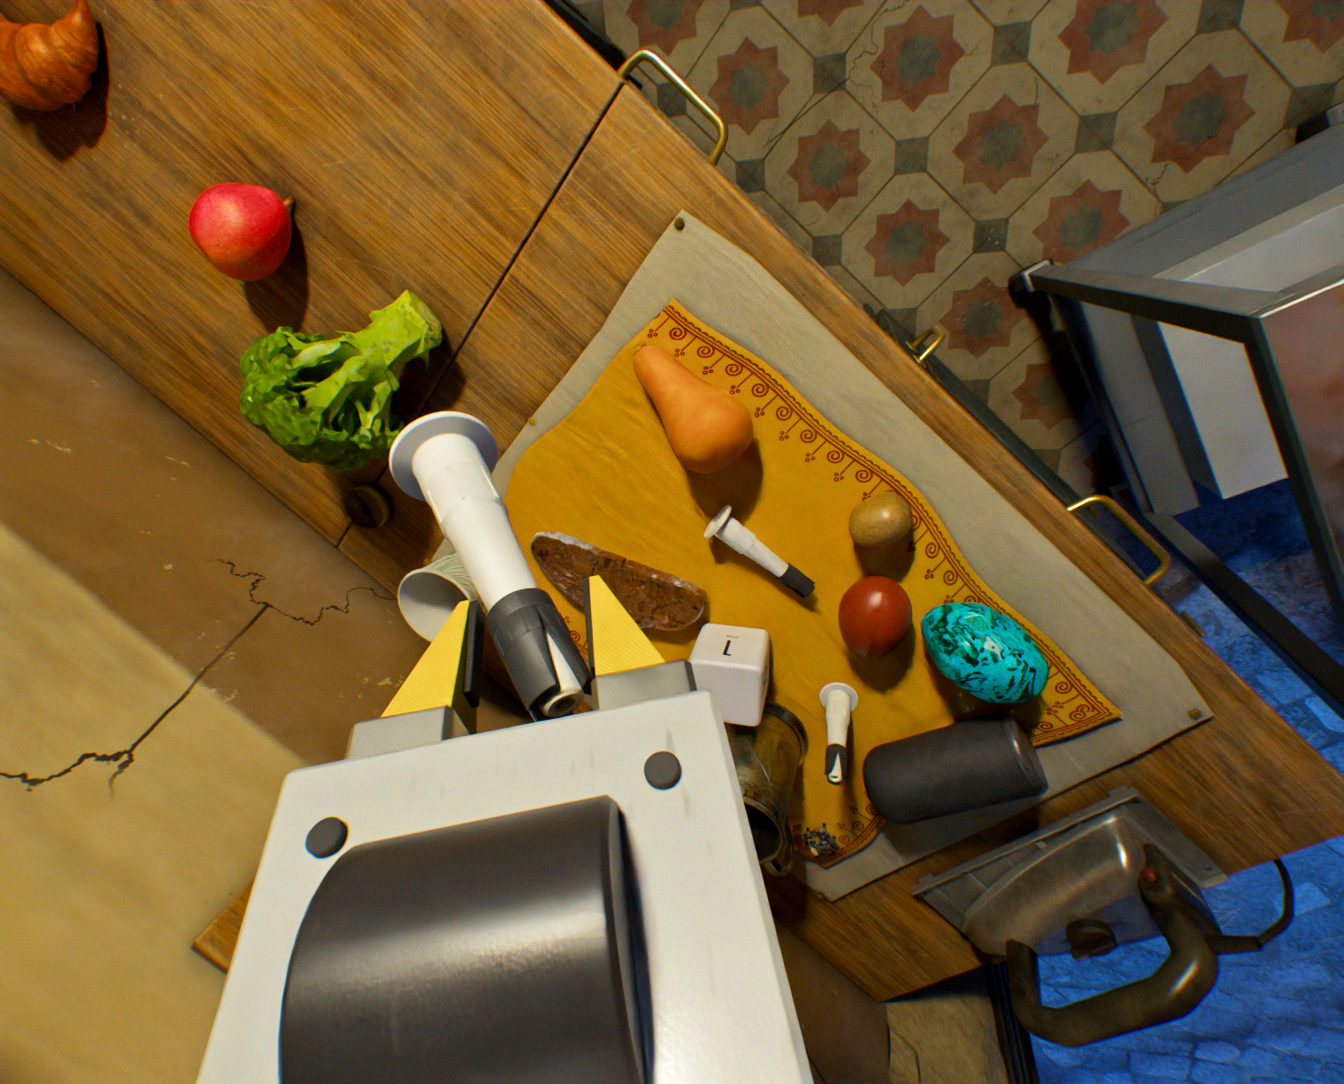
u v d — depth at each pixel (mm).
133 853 458
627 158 492
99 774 474
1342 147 831
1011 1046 1050
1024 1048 1077
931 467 520
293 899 98
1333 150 834
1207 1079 1835
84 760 474
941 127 1106
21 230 669
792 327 504
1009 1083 889
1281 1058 1738
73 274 675
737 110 1174
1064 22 1012
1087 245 1120
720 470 563
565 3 960
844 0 1071
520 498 627
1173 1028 1790
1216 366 877
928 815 570
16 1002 382
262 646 613
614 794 104
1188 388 896
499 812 104
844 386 513
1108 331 978
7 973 387
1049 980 1839
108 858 448
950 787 551
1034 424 1258
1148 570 1313
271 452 703
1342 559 512
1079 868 586
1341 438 480
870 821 677
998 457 510
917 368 500
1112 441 1054
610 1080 71
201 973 440
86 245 655
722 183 482
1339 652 1283
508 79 491
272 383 497
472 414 618
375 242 573
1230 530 1245
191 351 676
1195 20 973
